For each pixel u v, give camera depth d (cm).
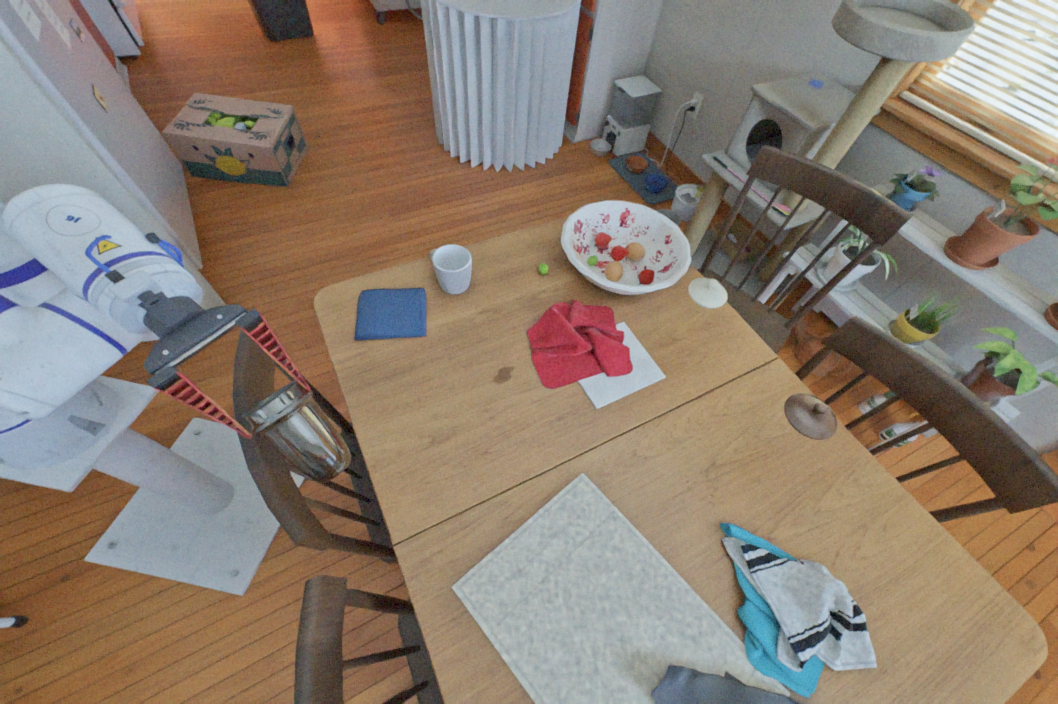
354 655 123.1
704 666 64.4
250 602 127.9
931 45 118.6
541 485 77.3
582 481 77.9
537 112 227.6
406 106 279.4
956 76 146.4
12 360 53.6
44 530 134.3
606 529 73.8
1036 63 132.3
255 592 129.3
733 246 216.2
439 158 252.4
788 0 178.7
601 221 110.9
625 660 63.9
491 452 79.8
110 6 255.7
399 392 84.9
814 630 66.0
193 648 121.5
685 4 219.0
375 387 85.0
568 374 89.8
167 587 128.5
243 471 146.5
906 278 175.5
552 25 200.4
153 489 115.9
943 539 78.3
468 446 80.1
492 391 86.7
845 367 178.7
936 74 154.0
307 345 176.6
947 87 152.5
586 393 88.1
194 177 225.3
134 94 258.6
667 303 103.5
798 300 214.0
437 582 67.7
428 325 94.1
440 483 76.0
